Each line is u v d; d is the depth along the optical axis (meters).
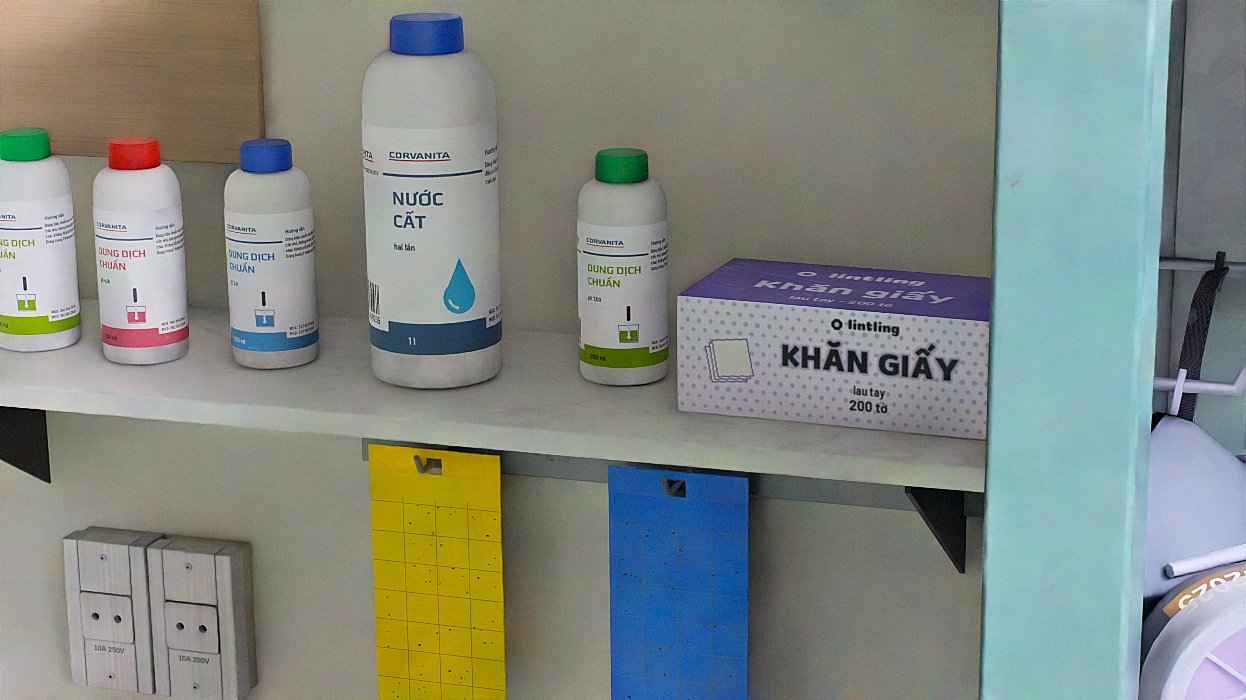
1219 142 1.285
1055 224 0.781
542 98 1.664
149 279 1.606
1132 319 0.781
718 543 1.651
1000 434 0.804
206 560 1.793
